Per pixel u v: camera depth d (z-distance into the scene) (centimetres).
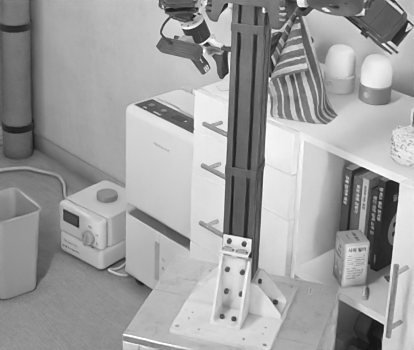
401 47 254.4
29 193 358.8
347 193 240.4
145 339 203.5
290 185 232.2
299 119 233.3
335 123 233.8
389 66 242.3
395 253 212.6
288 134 229.5
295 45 231.1
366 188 235.8
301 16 231.3
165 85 326.9
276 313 208.9
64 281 307.9
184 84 319.8
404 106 243.6
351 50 248.3
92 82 356.6
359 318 257.7
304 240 239.0
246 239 205.9
